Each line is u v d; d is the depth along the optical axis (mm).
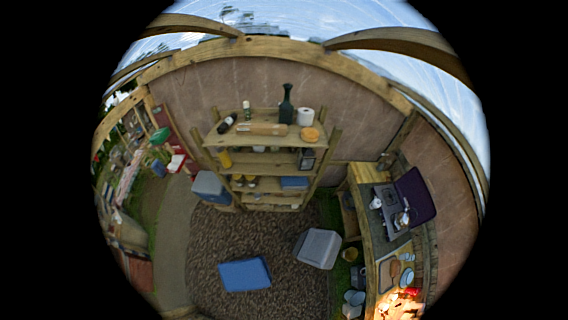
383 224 737
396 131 954
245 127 629
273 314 626
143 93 294
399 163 1008
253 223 1567
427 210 511
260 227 1540
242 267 912
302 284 1014
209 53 378
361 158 1337
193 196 1675
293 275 1107
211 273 917
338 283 976
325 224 1627
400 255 532
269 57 523
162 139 605
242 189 1095
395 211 790
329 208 1804
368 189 1043
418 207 629
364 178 1136
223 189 1110
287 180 1080
